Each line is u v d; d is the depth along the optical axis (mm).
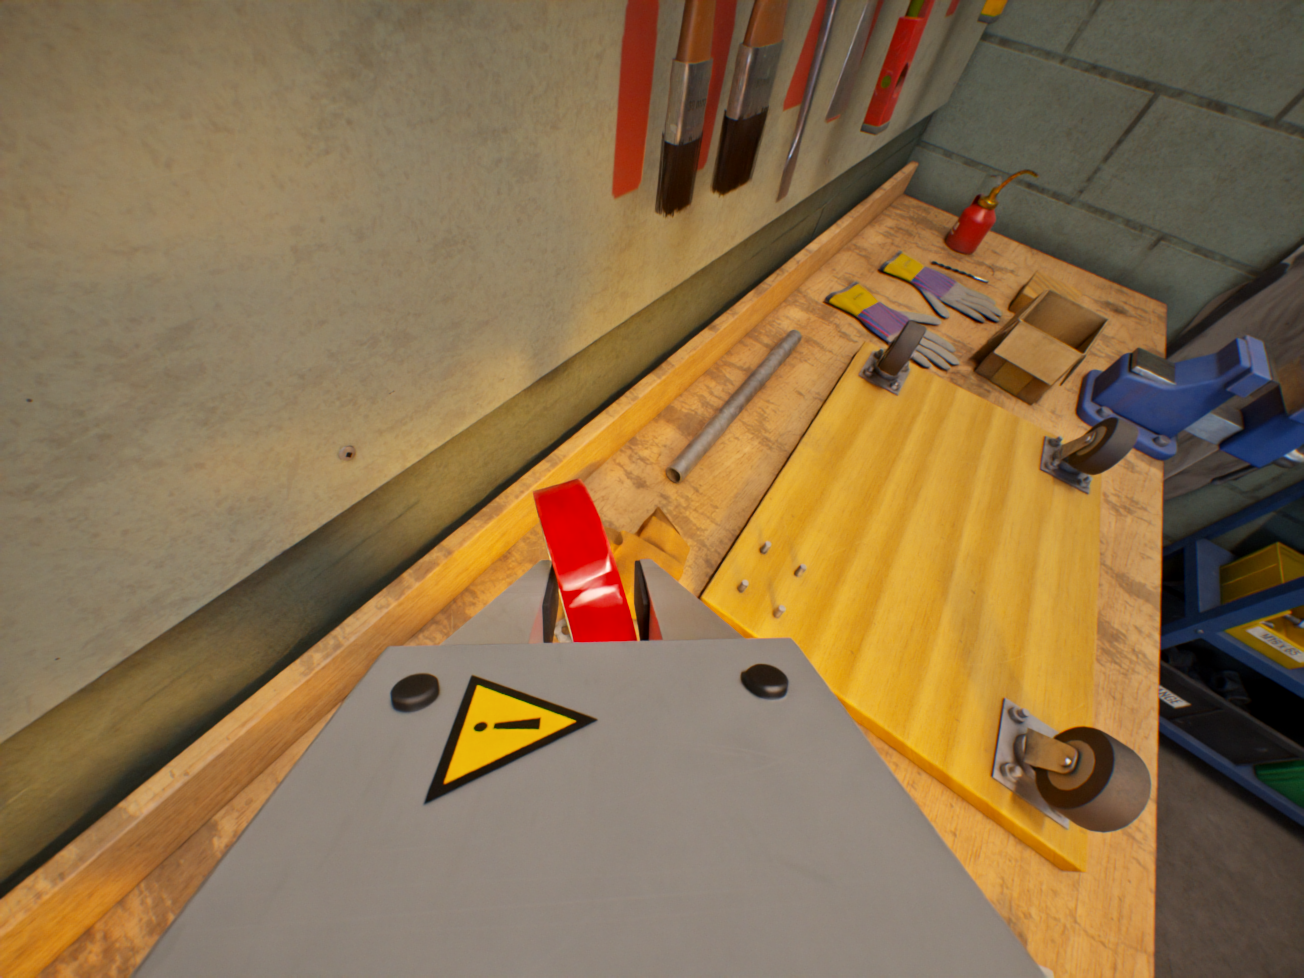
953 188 1209
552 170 276
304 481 256
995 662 485
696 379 715
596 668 69
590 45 251
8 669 193
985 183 1166
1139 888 407
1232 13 836
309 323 213
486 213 256
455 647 73
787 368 763
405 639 441
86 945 311
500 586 490
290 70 162
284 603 339
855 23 486
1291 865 1279
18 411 155
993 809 410
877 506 586
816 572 520
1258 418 694
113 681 267
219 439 209
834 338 830
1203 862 1256
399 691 60
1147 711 501
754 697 63
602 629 136
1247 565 1170
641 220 374
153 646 275
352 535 356
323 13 161
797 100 475
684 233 440
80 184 139
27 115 126
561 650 73
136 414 180
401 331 254
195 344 183
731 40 342
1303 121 853
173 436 194
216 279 178
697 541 552
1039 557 572
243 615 315
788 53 414
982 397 785
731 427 669
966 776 418
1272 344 1010
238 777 354
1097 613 566
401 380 272
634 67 283
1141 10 891
